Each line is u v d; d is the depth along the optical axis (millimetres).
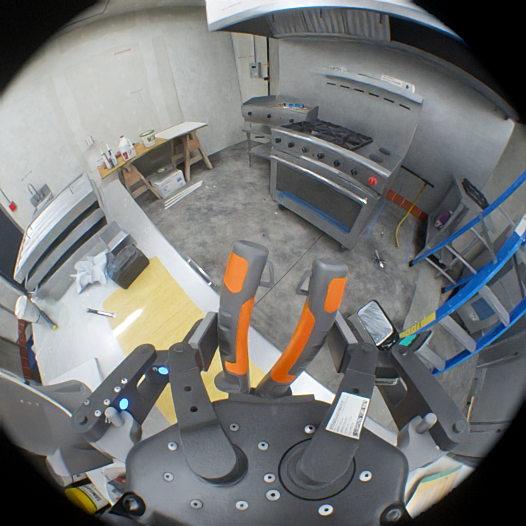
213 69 1749
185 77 1607
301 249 1602
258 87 2104
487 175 667
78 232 461
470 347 476
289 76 1669
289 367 100
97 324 373
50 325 329
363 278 1409
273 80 1860
